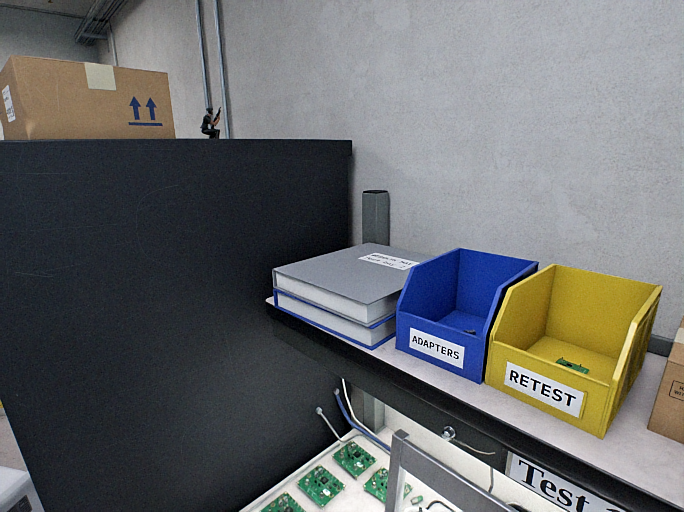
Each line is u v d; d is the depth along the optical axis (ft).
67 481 2.009
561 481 1.242
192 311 2.359
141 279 2.098
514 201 2.275
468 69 2.300
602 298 1.666
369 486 2.913
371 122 2.971
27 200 1.662
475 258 2.082
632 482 1.050
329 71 3.187
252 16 3.827
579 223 2.034
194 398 2.489
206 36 4.628
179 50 5.294
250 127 4.315
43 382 1.844
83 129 2.109
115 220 1.944
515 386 1.438
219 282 2.454
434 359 1.688
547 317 1.883
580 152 1.954
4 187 1.593
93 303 1.945
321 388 3.397
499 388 1.498
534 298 1.693
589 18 1.786
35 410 1.840
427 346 1.699
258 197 2.535
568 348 1.776
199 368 2.473
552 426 1.292
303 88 3.484
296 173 2.720
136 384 2.192
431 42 2.440
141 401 2.233
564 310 1.810
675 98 1.619
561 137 2.005
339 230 3.153
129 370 2.147
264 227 2.618
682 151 1.643
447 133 2.506
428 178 2.696
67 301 1.857
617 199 1.876
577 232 2.051
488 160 2.339
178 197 2.155
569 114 1.952
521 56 2.059
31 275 1.728
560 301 1.817
